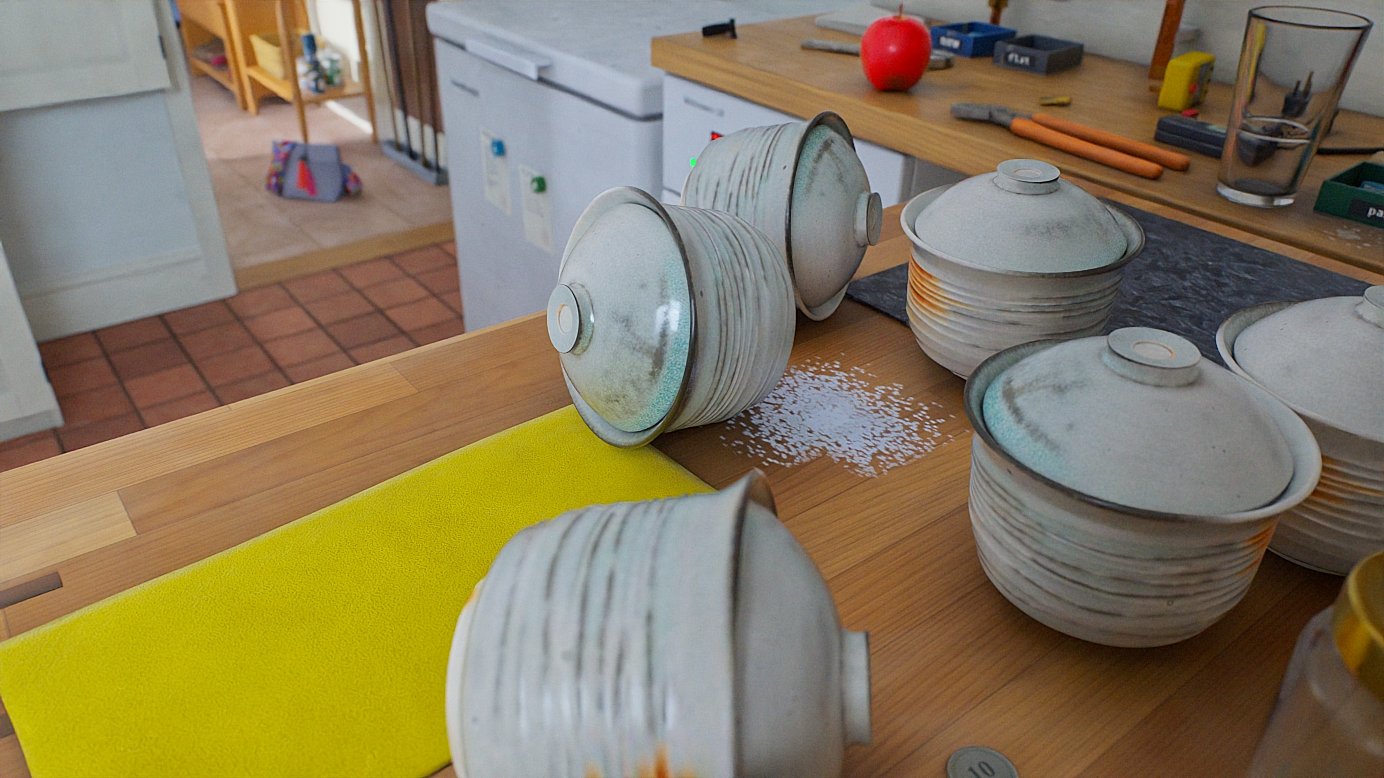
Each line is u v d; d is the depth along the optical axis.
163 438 0.527
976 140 1.011
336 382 0.579
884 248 0.763
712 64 1.301
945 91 1.165
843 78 1.209
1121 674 0.398
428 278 2.868
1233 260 0.748
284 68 3.899
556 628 0.268
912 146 1.078
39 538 0.457
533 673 0.264
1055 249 0.519
